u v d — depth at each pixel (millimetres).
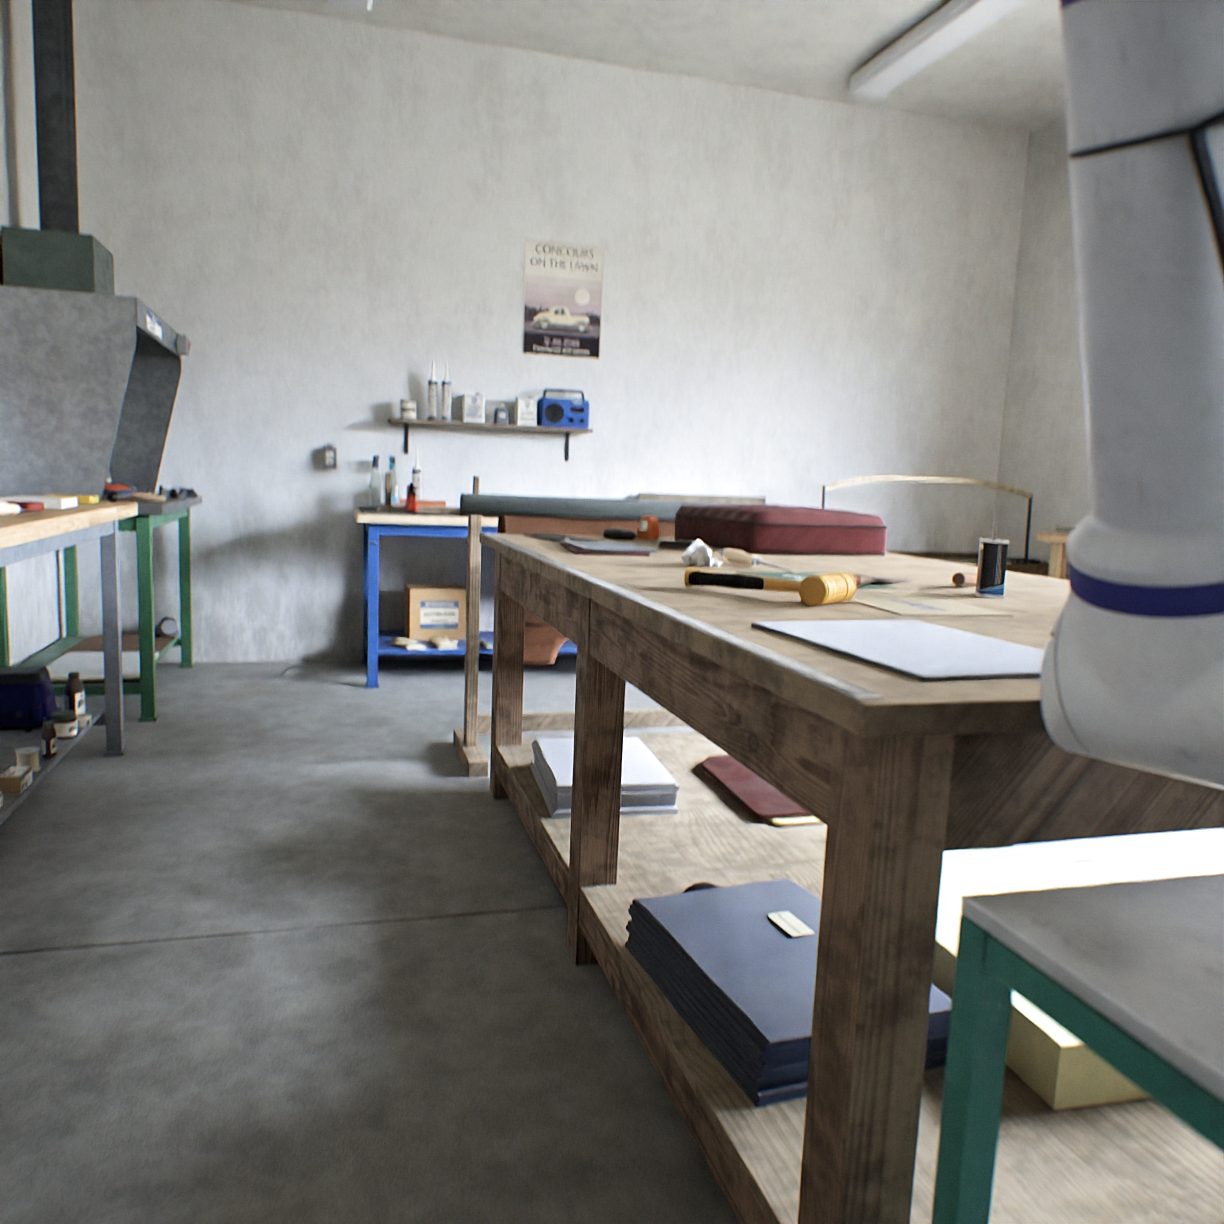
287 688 4620
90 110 4663
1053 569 5151
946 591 1915
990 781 995
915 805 969
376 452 5251
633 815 2546
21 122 4235
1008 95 5500
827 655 1132
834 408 5960
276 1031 1820
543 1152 1524
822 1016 1052
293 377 5083
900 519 6196
